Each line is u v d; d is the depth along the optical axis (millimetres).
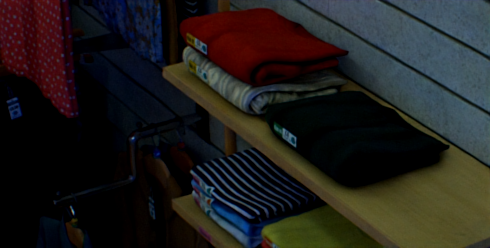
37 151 3434
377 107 2414
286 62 2445
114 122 3698
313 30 2662
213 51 2468
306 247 2473
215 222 2678
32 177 3456
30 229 3508
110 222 3936
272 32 2550
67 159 3496
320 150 2237
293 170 2281
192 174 2702
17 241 3501
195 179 2691
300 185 2681
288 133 2305
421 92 2400
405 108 2457
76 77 3536
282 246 2466
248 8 2867
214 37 2486
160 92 3378
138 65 3451
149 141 3523
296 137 2289
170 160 3260
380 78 2502
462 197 2191
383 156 2218
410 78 2418
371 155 2203
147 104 3469
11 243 3499
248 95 2412
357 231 2531
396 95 2471
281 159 2307
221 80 2479
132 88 3525
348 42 2563
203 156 3261
